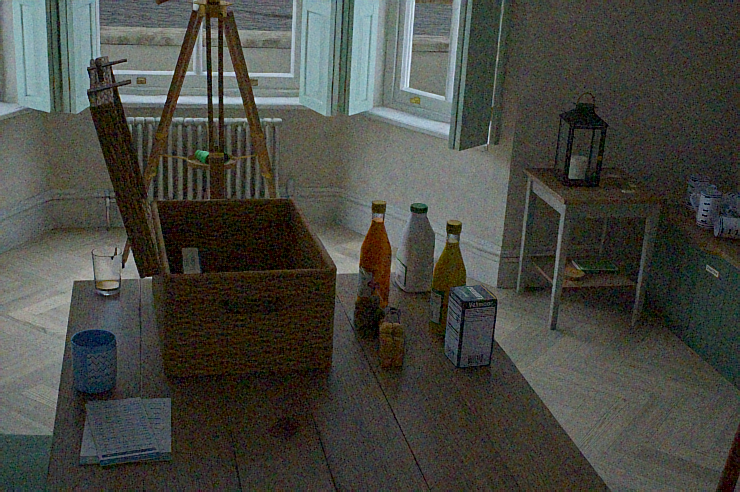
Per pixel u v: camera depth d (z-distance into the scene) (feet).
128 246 14.428
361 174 16.436
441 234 15.334
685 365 12.684
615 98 14.186
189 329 6.275
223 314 6.299
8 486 6.608
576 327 13.585
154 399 6.088
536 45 13.663
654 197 13.078
